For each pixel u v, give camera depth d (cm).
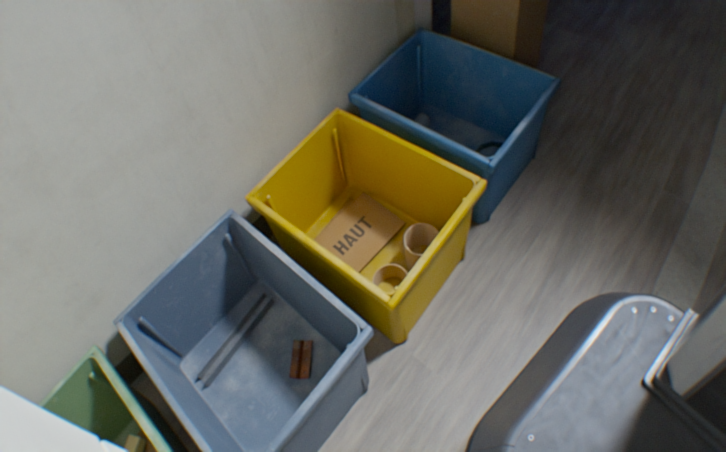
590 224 96.7
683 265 87.2
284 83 89.8
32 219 61.5
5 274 61.2
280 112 92.4
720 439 46.1
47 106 56.8
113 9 58.3
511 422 54.2
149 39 64.4
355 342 67.9
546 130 114.6
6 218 58.3
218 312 96.7
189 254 83.8
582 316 62.7
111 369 72.4
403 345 88.6
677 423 49.0
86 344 78.2
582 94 120.0
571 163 107.2
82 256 70.7
